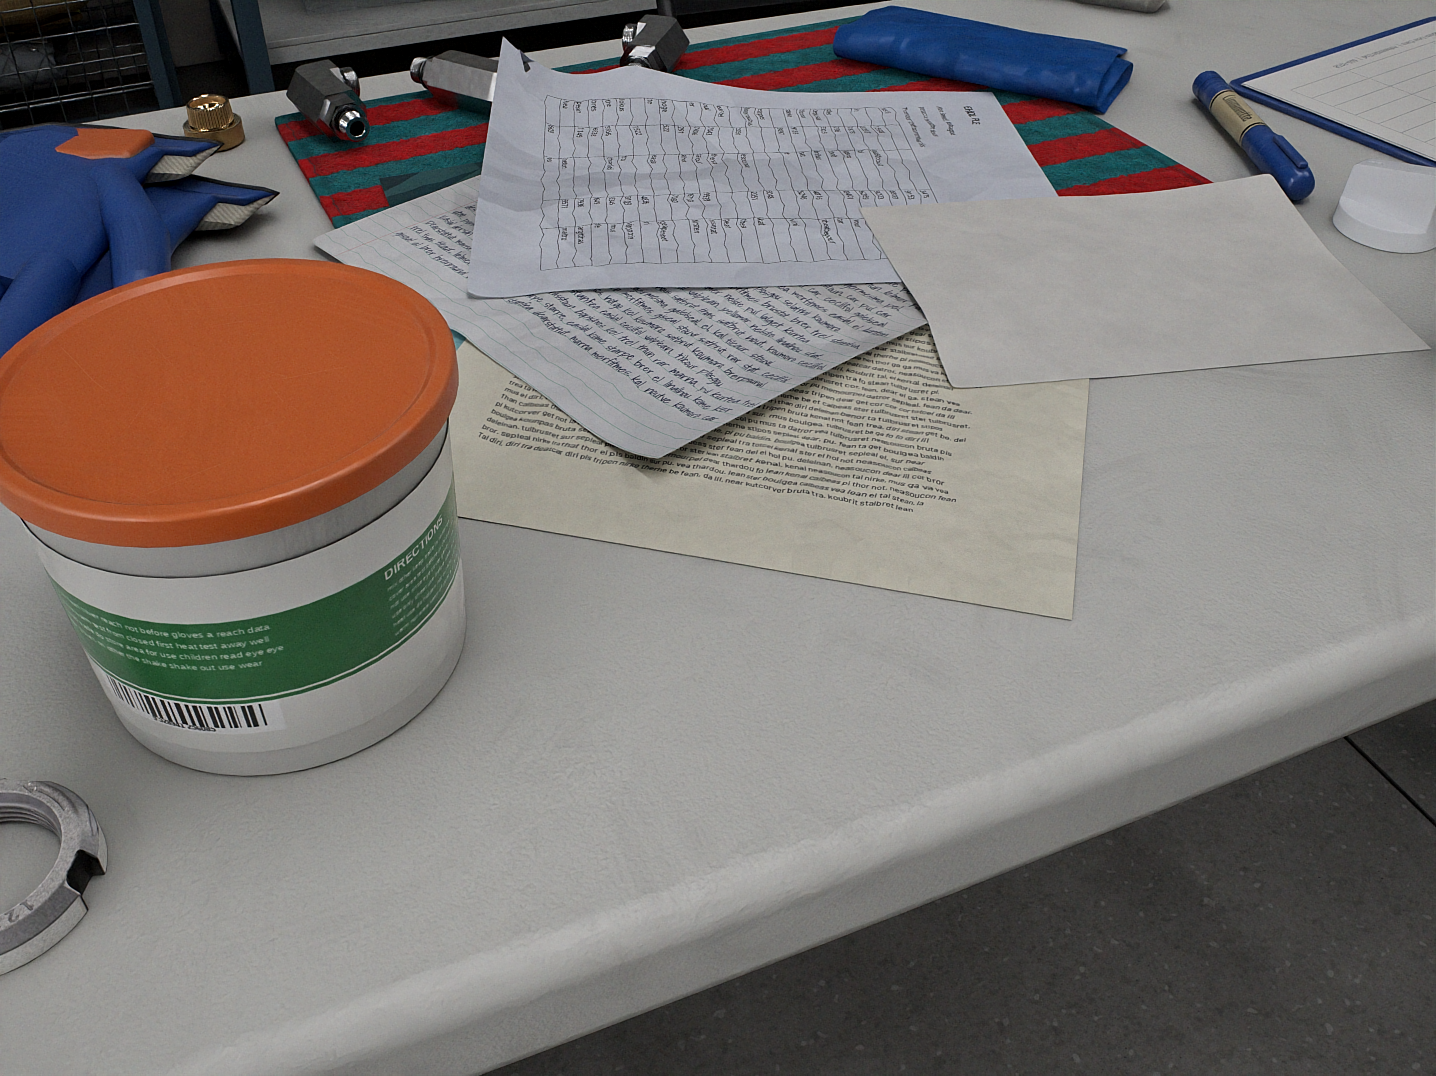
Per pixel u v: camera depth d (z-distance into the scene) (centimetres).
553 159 67.0
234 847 35.5
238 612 33.0
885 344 54.3
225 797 36.8
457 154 68.1
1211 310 57.3
